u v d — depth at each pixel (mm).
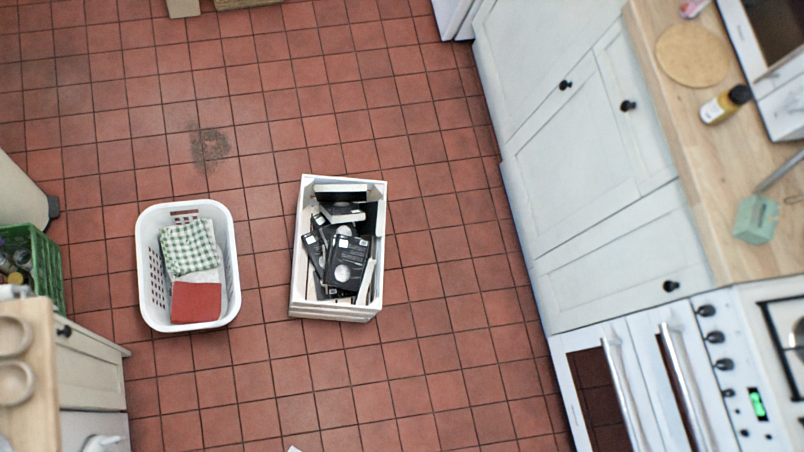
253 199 2151
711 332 1227
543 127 1788
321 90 2270
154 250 1967
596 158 1556
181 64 2282
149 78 2263
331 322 2046
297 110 2246
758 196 1161
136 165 2173
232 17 2341
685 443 1367
